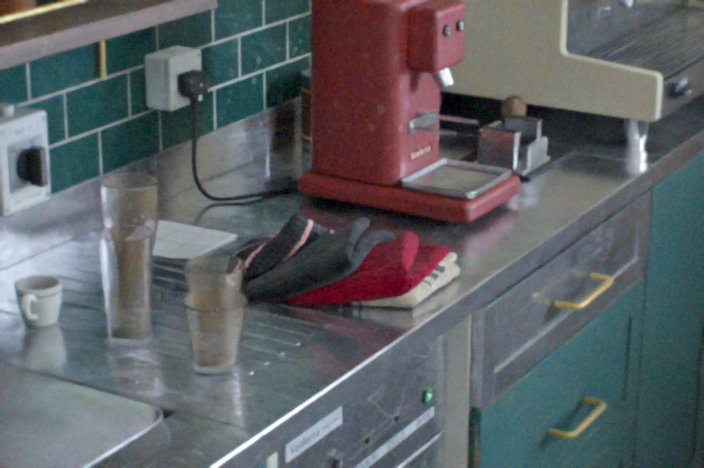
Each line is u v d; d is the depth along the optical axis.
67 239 2.431
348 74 2.526
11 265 2.332
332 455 2.083
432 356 2.291
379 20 2.467
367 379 2.030
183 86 2.529
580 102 2.923
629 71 2.858
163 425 1.846
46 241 2.389
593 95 2.906
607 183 2.724
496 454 2.450
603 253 2.703
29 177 2.232
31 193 2.258
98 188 2.474
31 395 1.996
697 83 3.023
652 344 3.011
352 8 2.489
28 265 2.335
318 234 2.272
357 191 2.560
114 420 1.935
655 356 3.038
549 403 2.605
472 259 2.370
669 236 2.989
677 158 2.933
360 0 2.479
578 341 2.657
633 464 3.022
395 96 2.503
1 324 2.126
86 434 1.966
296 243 2.253
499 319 2.360
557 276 2.528
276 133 2.886
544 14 2.911
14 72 2.279
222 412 1.879
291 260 2.232
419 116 2.561
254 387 1.945
